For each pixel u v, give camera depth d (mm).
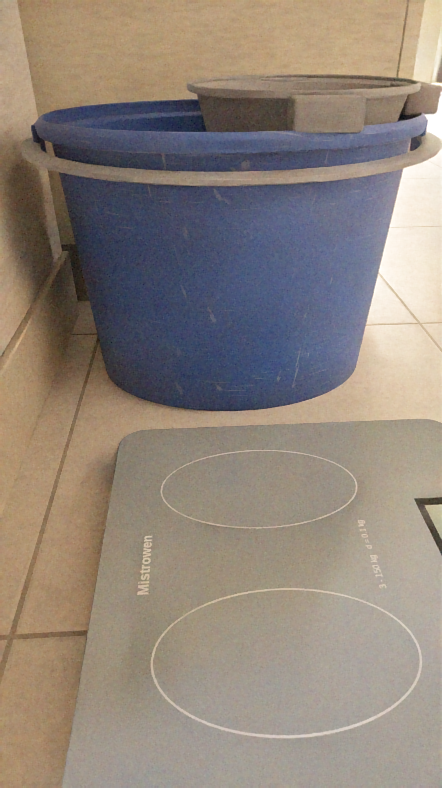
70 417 513
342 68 602
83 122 511
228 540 352
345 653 287
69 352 619
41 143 468
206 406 515
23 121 526
